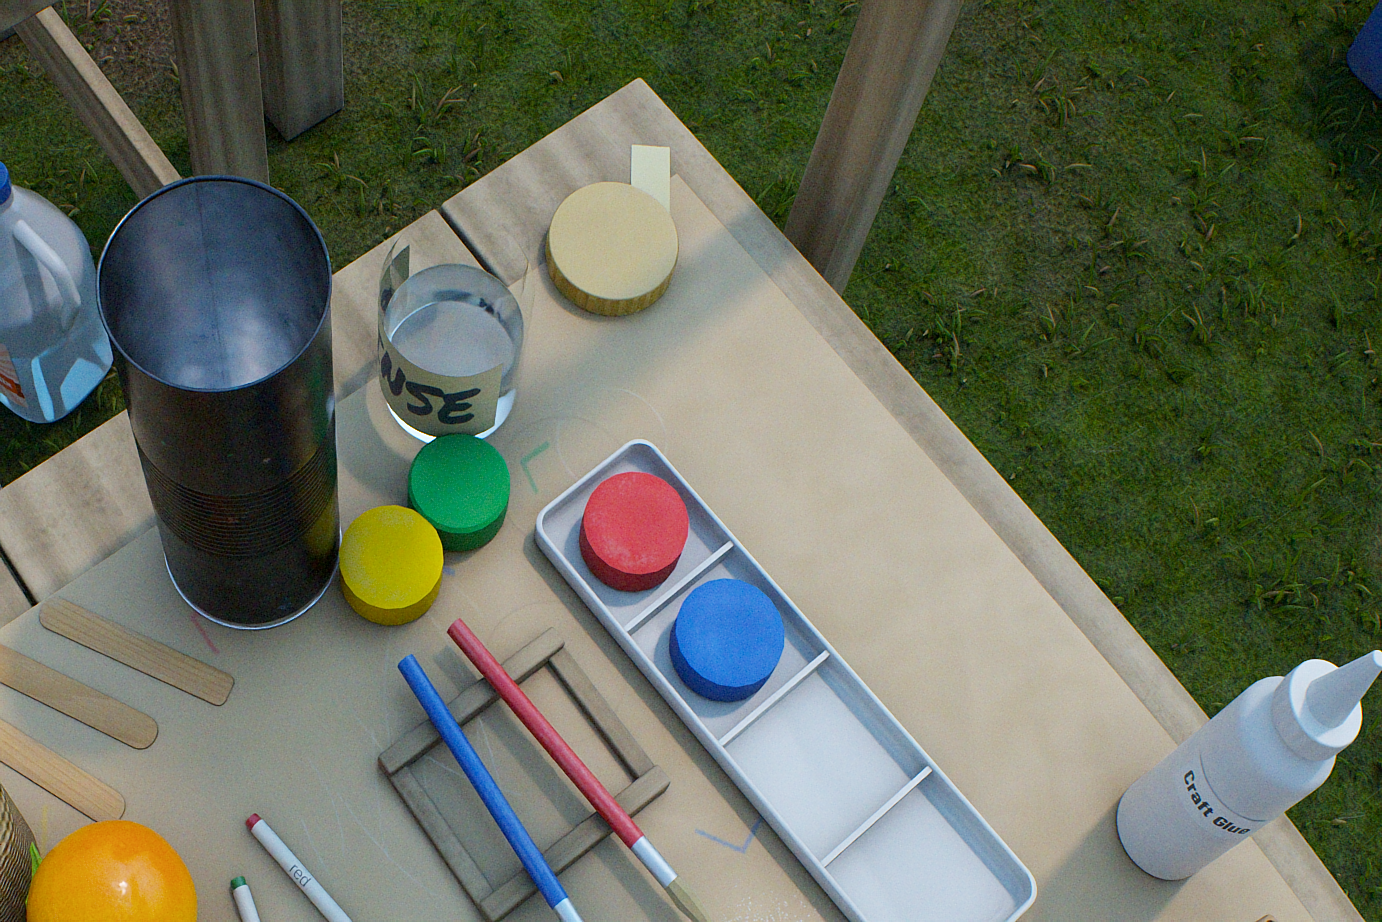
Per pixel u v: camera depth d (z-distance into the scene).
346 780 0.737
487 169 1.750
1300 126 1.817
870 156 0.827
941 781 0.727
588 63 1.808
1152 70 1.834
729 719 0.748
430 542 0.758
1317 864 0.728
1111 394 1.655
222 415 0.593
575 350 0.826
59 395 1.587
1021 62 1.827
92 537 0.783
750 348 0.827
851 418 0.813
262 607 0.743
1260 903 0.721
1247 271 1.724
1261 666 1.542
